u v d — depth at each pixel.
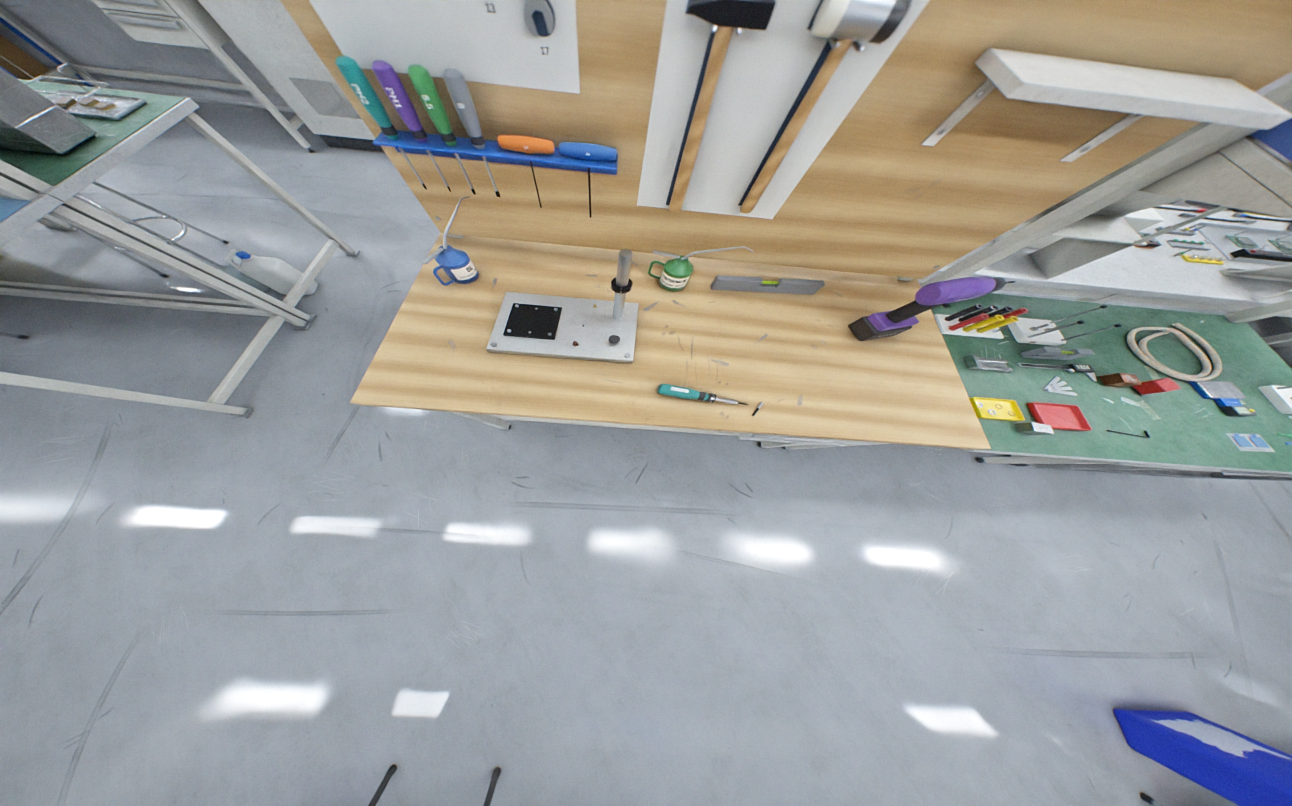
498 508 1.261
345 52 0.415
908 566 1.276
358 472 1.282
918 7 0.342
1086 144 0.463
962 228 0.632
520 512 1.260
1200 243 1.080
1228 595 1.316
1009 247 0.694
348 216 1.918
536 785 0.936
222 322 1.538
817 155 0.507
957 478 1.457
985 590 1.257
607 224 0.685
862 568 1.260
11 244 1.650
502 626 1.096
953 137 0.468
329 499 1.231
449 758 0.948
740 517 1.312
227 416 1.343
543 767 0.954
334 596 1.099
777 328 0.730
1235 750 0.946
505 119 0.484
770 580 1.218
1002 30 0.355
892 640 1.161
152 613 1.045
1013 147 0.476
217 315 1.553
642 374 0.650
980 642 1.178
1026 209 0.580
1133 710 1.114
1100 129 0.445
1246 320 0.910
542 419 1.239
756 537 1.283
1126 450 0.709
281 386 1.418
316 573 1.124
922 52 0.378
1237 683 1.179
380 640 1.056
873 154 0.500
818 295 0.786
